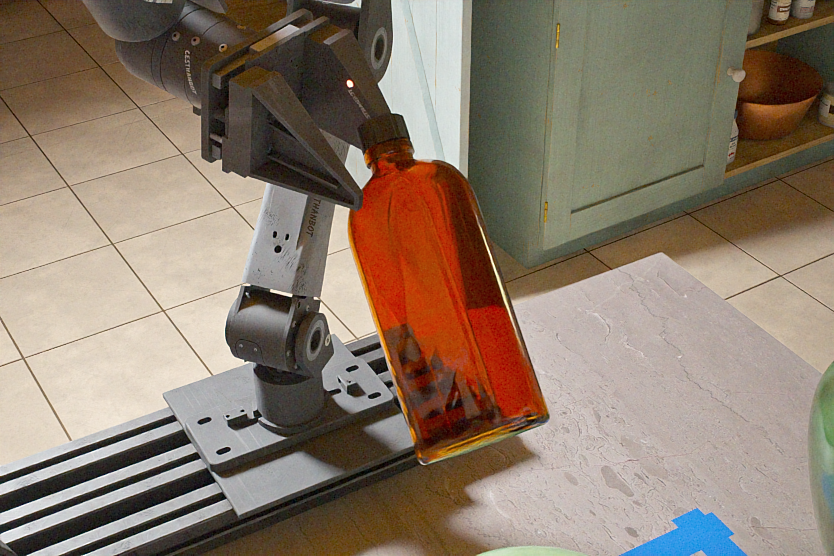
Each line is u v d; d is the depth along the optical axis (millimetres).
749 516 1148
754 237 2879
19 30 3824
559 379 1308
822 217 2950
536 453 1217
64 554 1058
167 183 3077
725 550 1114
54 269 2772
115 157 3182
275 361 1089
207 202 3004
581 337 1367
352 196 770
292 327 1083
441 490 1175
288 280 1080
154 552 1077
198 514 1095
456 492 1173
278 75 756
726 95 2758
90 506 1103
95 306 2659
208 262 2795
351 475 1168
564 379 1308
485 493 1172
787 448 1222
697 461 1207
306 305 1102
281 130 769
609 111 2591
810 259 2805
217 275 2754
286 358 1085
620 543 1121
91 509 1100
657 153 2741
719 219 2942
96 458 1153
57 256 2815
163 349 2539
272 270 1085
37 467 1149
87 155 3191
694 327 1382
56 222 2931
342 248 2842
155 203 3001
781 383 1303
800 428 1246
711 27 2633
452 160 2450
